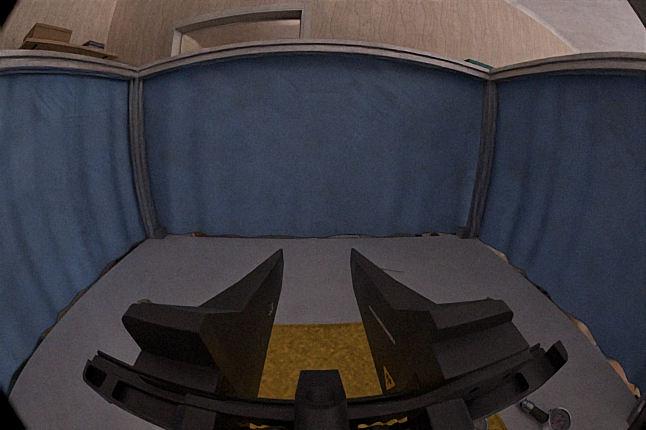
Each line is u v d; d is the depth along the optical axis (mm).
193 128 625
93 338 239
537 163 474
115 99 455
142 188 609
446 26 1069
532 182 499
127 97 502
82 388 130
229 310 64
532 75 409
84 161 376
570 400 140
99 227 452
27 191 174
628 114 158
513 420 165
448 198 769
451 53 1137
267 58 574
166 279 480
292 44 525
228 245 682
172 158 634
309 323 407
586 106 277
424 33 1087
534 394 191
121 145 524
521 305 404
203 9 903
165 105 573
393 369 68
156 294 420
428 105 646
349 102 634
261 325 83
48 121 211
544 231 451
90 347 216
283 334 371
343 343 358
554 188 417
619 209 220
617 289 200
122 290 399
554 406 149
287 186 709
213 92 591
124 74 420
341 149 679
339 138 665
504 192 631
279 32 2311
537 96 431
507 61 1155
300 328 388
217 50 500
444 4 1008
